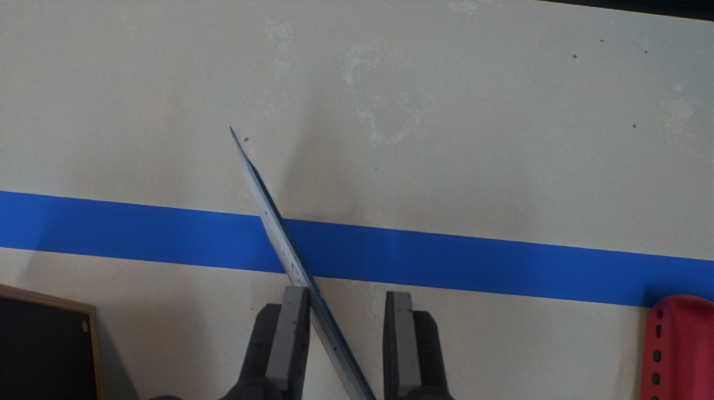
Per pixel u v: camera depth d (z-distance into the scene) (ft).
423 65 0.961
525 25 1.003
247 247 0.840
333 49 0.956
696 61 1.009
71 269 0.810
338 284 0.835
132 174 0.861
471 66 0.968
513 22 1.003
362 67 0.950
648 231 0.901
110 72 0.910
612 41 1.008
